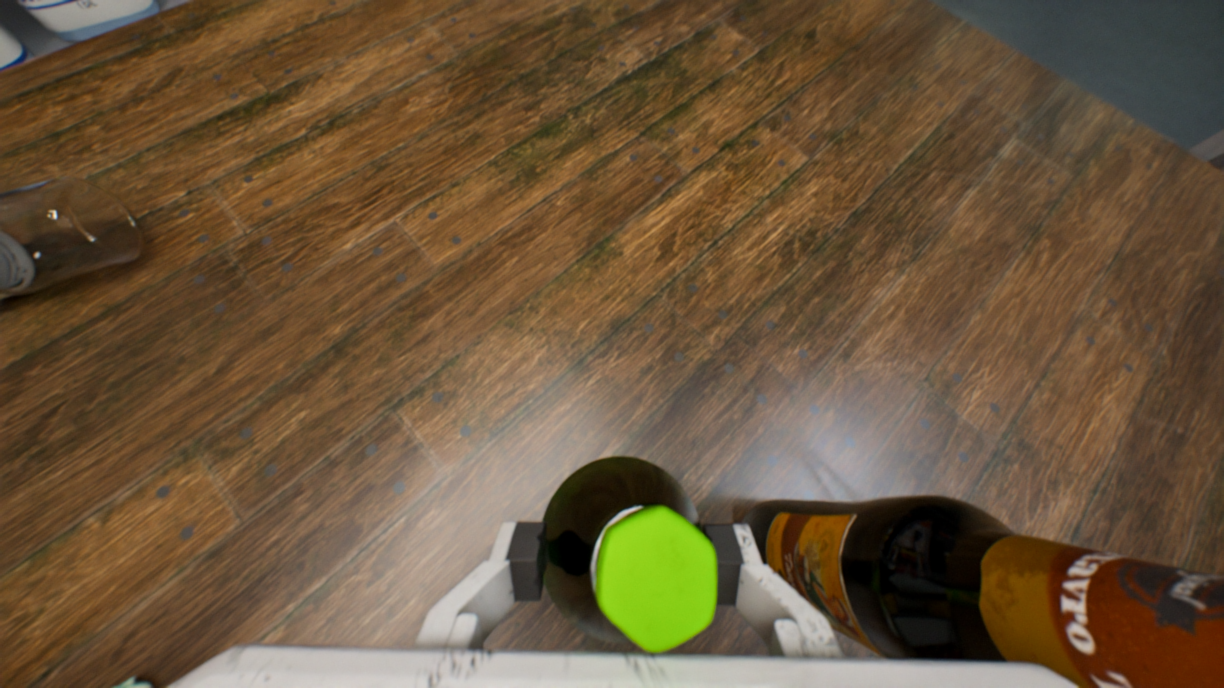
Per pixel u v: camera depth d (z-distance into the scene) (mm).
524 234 389
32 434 298
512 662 94
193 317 338
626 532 92
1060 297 404
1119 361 382
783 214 419
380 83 448
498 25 496
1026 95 514
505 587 128
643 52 496
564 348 350
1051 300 402
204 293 346
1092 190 461
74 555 273
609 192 414
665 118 457
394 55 465
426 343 343
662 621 86
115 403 310
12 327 325
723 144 449
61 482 288
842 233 415
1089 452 347
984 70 527
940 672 90
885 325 379
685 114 462
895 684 88
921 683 88
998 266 413
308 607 271
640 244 394
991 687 87
